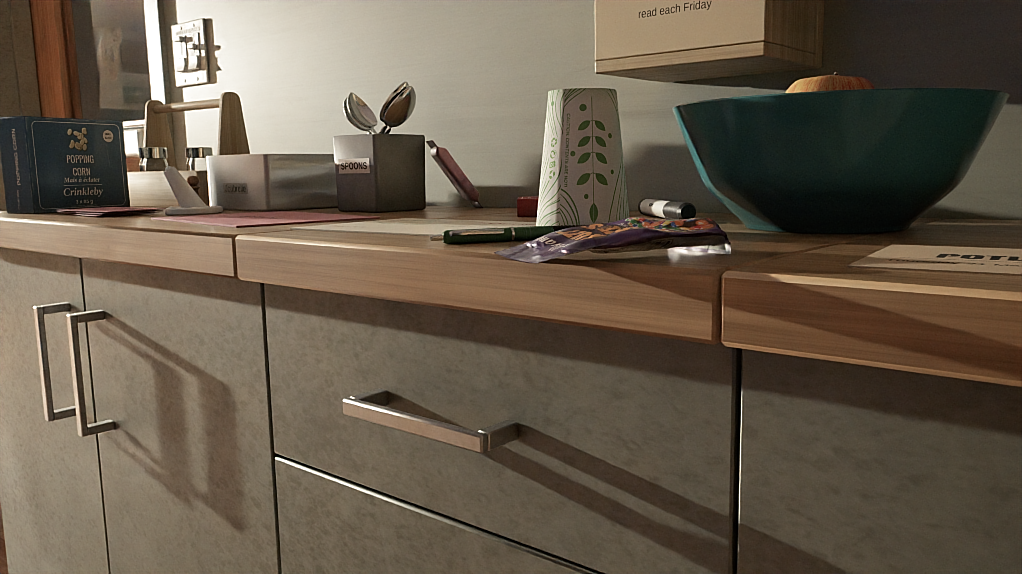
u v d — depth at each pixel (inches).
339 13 48.96
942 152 21.46
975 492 14.19
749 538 17.09
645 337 18.13
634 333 17.31
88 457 39.17
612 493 19.25
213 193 44.97
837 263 16.61
